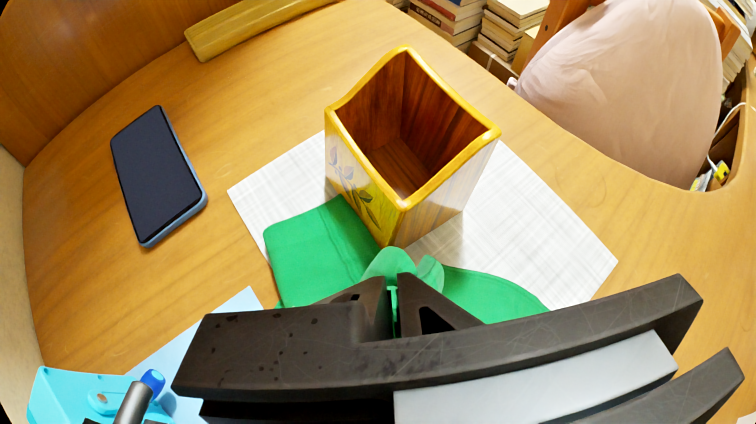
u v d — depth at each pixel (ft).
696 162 1.168
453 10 3.108
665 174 1.209
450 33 3.385
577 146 0.920
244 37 1.116
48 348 0.609
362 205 0.701
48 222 0.793
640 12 0.834
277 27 1.172
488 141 0.523
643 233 0.792
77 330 0.650
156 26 1.060
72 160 0.906
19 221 0.797
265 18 1.109
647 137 1.084
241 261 0.759
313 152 0.889
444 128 0.661
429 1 3.283
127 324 0.674
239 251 0.770
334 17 1.194
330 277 0.696
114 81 1.089
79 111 1.040
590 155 0.907
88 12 0.780
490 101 0.990
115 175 0.871
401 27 1.160
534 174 0.863
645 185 0.864
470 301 0.679
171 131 0.903
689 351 0.631
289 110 0.967
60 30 0.726
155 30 1.070
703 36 0.771
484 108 0.975
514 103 0.989
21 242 0.769
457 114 0.593
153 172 0.834
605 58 0.984
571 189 0.852
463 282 0.703
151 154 0.864
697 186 1.844
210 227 0.797
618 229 0.798
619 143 1.136
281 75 1.040
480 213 0.811
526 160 0.892
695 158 1.144
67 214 0.808
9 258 0.653
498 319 0.643
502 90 1.014
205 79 1.046
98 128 0.968
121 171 0.839
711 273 0.727
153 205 0.786
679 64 0.869
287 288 0.667
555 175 0.872
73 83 0.932
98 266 0.738
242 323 0.167
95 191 0.846
